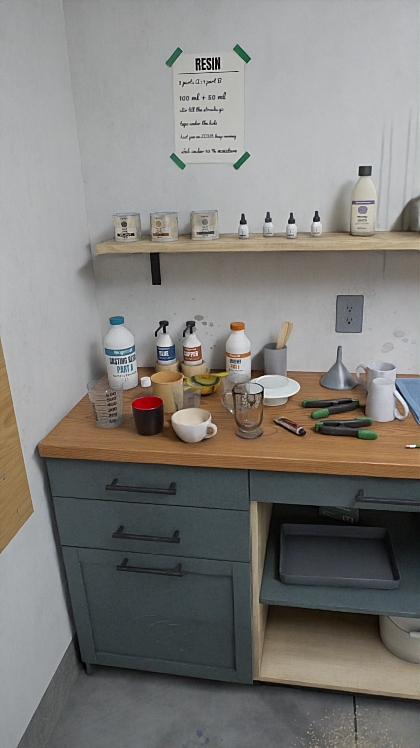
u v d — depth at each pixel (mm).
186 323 1817
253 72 1587
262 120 1630
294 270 1775
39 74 1494
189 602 1638
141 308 1918
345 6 1487
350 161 1628
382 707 1703
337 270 1751
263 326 1863
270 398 1640
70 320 1734
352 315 1790
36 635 1567
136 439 1491
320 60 1546
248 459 1387
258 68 1581
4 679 1405
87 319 1861
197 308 1881
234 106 1628
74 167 1727
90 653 1786
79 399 1816
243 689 1784
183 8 1559
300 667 1739
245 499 1459
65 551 1642
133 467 1486
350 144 1611
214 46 1581
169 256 1832
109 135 1724
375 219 1675
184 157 1706
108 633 1748
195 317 1893
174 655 1731
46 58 1528
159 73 1633
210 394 1745
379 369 1672
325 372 1873
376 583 1614
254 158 1673
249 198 1719
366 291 1758
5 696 1411
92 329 1905
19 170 1413
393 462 1327
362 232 1590
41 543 1585
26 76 1429
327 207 1687
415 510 1380
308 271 1768
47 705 1638
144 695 1779
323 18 1507
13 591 1440
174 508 1511
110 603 1698
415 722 1651
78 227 1770
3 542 1333
